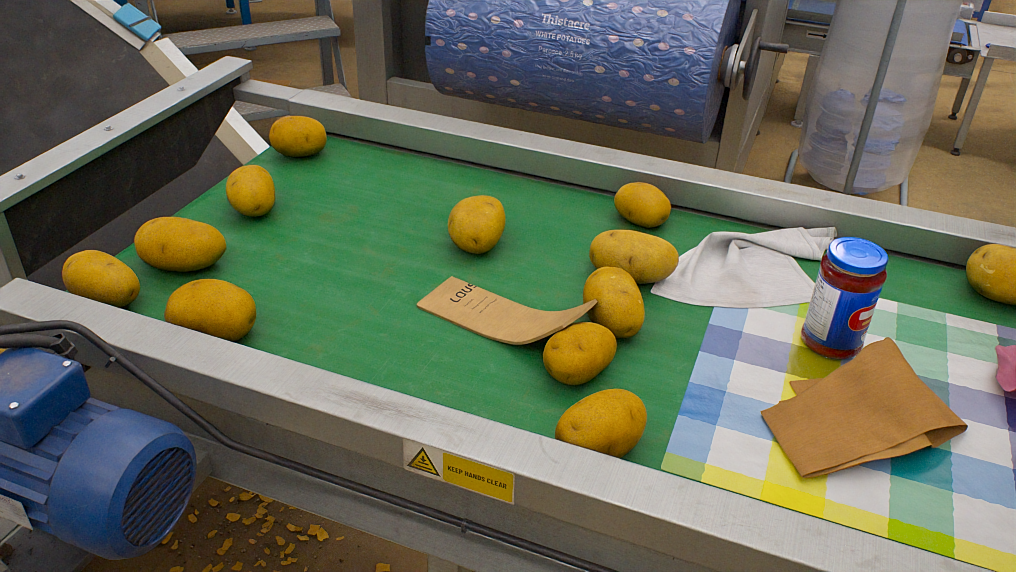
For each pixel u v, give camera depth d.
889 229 1.240
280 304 1.116
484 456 0.842
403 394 0.911
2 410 0.792
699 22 2.085
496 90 2.351
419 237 1.257
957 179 3.236
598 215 1.322
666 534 0.794
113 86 1.815
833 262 0.995
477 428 0.873
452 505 0.982
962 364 1.053
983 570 0.749
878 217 1.241
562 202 1.352
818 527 0.782
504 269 1.196
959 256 1.223
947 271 1.221
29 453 0.824
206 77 1.501
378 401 0.901
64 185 1.251
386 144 1.513
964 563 0.755
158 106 1.398
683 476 0.894
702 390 1.002
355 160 1.448
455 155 1.450
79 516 0.794
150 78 1.833
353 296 1.135
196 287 1.028
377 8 2.799
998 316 1.137
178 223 1.146
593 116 2.313
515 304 1.123
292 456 1.048
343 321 1.091
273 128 1.418
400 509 1.017
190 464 0.887
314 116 1.517
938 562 0.755
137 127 1.343
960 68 3.268
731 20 2.244
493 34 2.244
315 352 1.040
